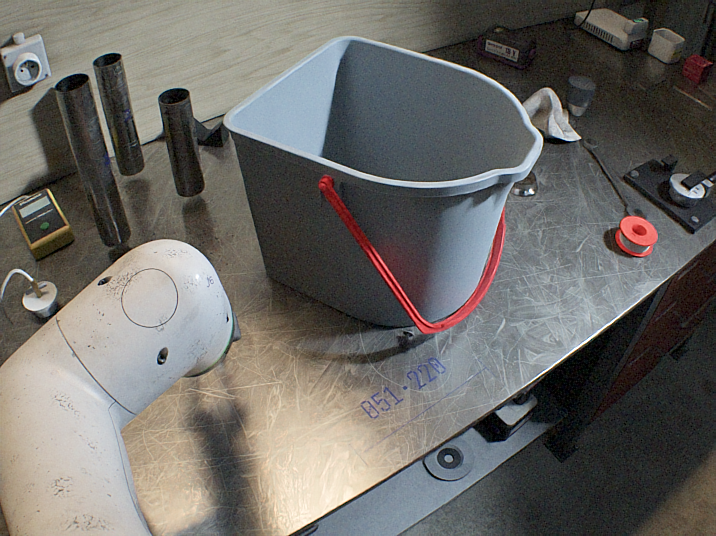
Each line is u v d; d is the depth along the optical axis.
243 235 0.960
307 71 0.838
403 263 0.744
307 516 0.654
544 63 1.411
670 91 1.373
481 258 0.813
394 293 0.739
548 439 1.709
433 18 1.354
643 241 0.940
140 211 0.994
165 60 1.040
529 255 0.950
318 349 0.816
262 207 0.790
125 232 0.903
